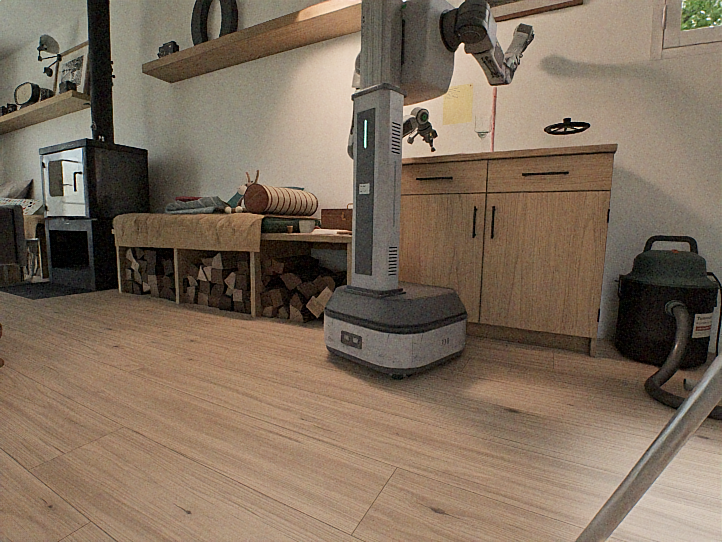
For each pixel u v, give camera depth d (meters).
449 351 1.227
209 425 0.874
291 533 0.566
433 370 1.246
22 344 1.410
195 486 0.665
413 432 0.862
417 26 1.132
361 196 1.193
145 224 2.227
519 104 1.715
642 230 1.538
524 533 0.571
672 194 1.477
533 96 1.684
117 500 0.622
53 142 3.851
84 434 0.817
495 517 0.604
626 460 0.757
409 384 1.131
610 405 1.003
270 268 1.898
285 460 0.749
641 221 1.537
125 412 0.922
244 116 2.528
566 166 1.354
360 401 1.014
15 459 0.718
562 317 1.410
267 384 1.112
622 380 1.175
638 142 1.514
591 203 1.327
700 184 1.431
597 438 0.841
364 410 0.964
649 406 0.997
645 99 1.487
